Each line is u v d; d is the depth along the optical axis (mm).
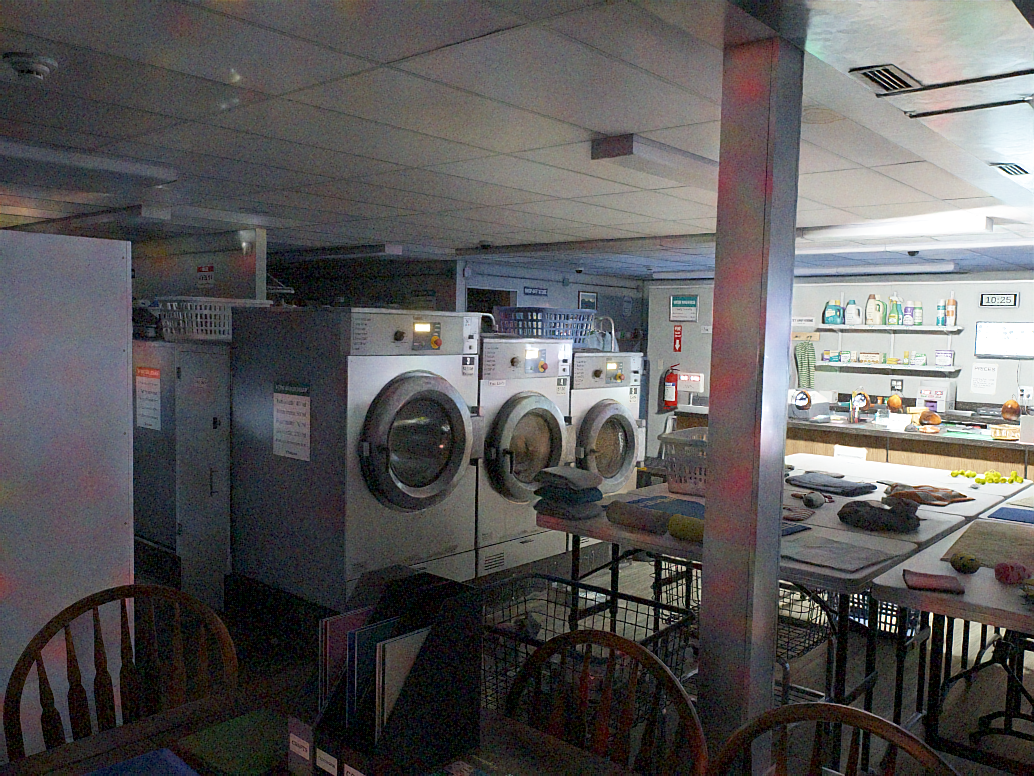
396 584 1565
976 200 4988
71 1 2204
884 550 2810
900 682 3140
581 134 3557
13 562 2861
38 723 2955
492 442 4543
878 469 4539
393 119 3377
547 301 11539
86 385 2999
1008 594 2356
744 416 2402
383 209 5992
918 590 2372
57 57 2679
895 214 5620
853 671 3980
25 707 2920
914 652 4240
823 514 3355
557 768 1537
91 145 4033
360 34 2400
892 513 3136
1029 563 2664
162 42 2511
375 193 5276
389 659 1376
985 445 5389
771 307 2366
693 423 6795
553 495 3210
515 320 5425
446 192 5172
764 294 2349
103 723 1809
